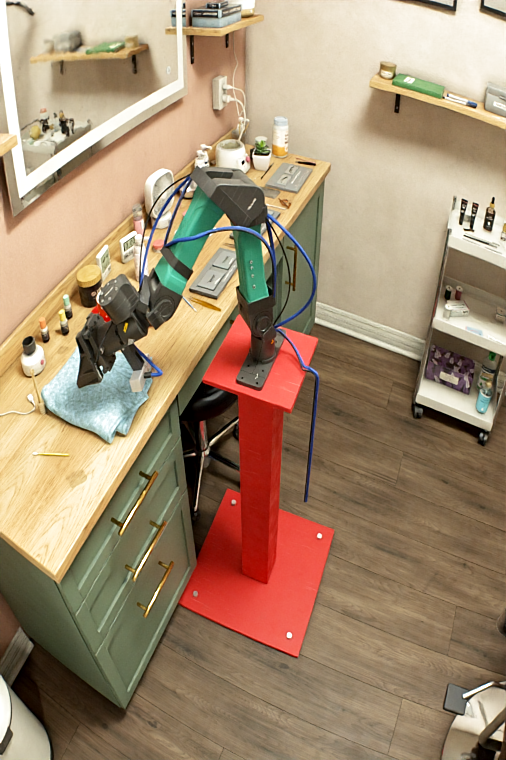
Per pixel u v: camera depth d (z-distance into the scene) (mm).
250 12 1773
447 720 1456
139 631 1412
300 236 2051
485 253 1771
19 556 1007
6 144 904
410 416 2337
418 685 1545
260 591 1767
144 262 1079
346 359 2577
